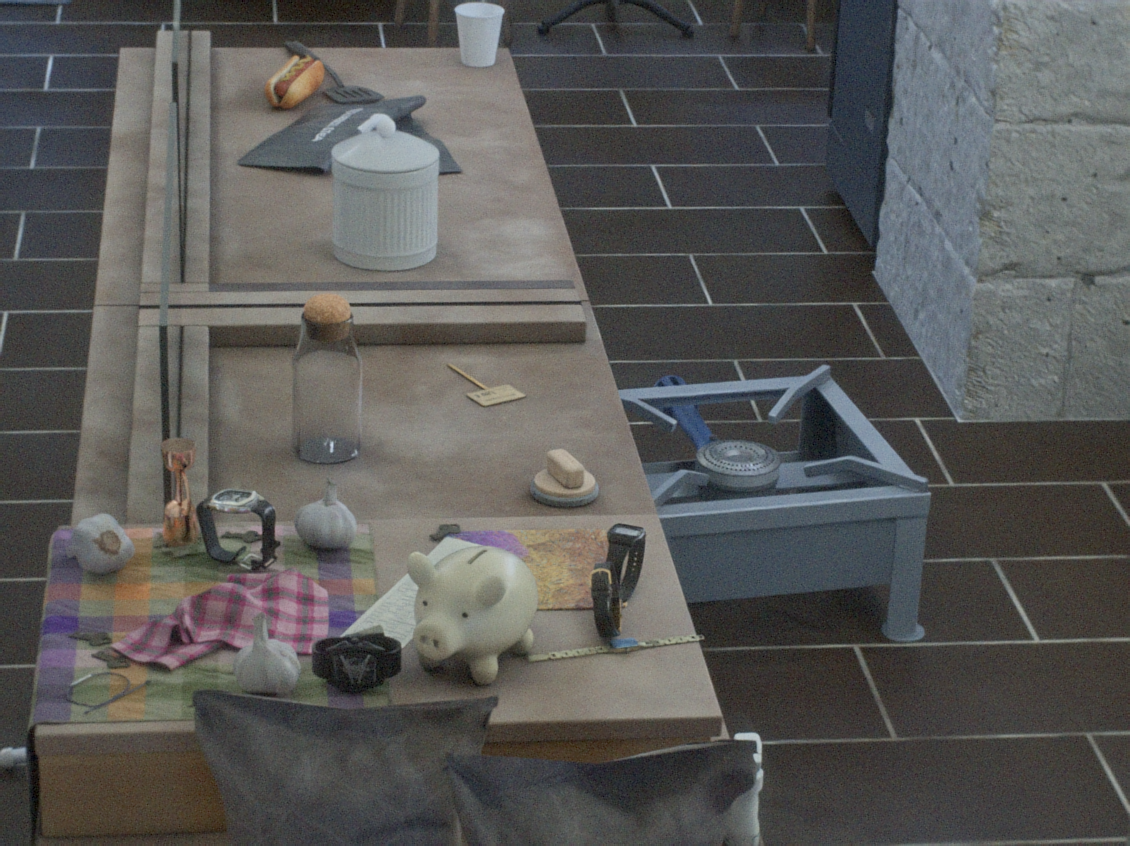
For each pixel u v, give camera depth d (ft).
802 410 16.638
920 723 14.656
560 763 7.367
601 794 7.441
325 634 8.476
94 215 21.089
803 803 13.906
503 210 12.960
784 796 13.959
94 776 8.010
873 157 20.610
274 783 7.541
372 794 7.544
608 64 25.004
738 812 8.097
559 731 8.086
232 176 13.256
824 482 16.000
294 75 14.254
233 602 8.495
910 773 14.199
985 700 14.898
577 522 9.239
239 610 8.483
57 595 8.639
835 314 19.790
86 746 7.935
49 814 8.046
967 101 17.938
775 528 15.017
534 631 8.552
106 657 8.298
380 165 12.023
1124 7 17.116
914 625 15.494
